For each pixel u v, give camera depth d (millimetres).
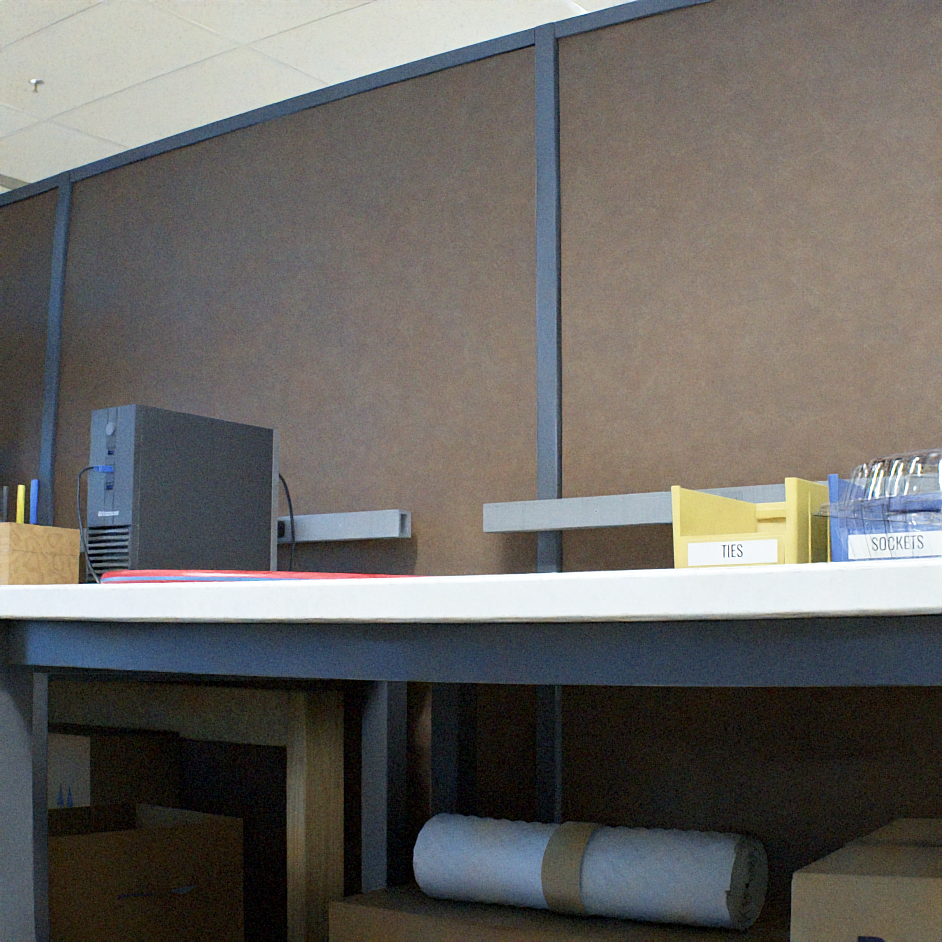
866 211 1860
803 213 1915
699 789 1909
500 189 2219
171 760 2214
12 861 1330
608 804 1988
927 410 1783
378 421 2309
